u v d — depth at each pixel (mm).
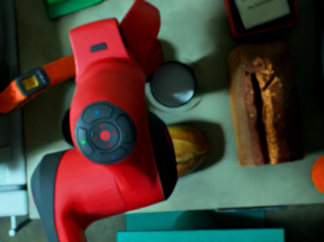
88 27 795
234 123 1116
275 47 1096
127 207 765
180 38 1170
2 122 1180
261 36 1165
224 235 1277
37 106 1183
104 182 742
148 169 729
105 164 693
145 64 953
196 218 1901
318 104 1165
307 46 1163
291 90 1075
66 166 757
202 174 1176
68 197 745
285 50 1096
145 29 846
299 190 1171
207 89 1171
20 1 1178
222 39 1168
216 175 1175
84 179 746
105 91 694
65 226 732
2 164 1248
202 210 2061
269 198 1173
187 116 1174
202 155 1131
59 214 740
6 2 1240
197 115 1173
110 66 774
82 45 797
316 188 1169
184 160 1109
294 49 1164
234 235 1276
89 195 746
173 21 1170
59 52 1179
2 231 2104
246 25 1099
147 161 725
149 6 881
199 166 1175
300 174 1170
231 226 2066
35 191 757
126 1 1172
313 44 1163
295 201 1171
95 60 797
